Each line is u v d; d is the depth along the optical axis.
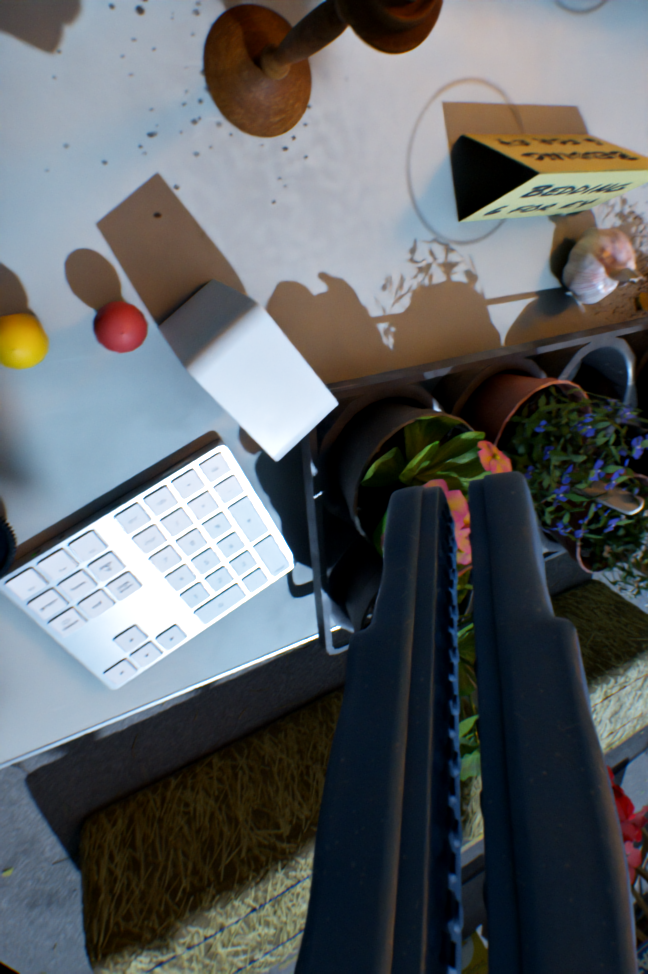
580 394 0.337
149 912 1.056
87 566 0.303
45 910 1.313
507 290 0.389
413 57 0.297
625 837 0.232
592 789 0.054
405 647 0.076
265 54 0.237
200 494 0.322
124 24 0.233
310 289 0.318
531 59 0.332
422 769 0.062
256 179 0.282
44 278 0.253
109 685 0.338
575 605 1.816
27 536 0.292
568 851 0.051
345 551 0.344
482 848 2.390
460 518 0.247
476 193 0.348
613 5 0.346
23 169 0.235
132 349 0.244
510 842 0.054
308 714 1.432
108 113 0.242
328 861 0.058
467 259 0.363
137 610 0.328
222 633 0.379
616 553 0.417
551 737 0.060
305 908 1.225
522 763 0.058
